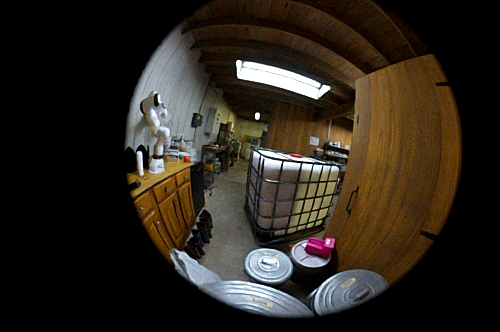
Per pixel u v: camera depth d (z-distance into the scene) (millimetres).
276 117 3141
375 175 601
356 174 760
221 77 1865
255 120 6687
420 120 326
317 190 1358
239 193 2386
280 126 3198
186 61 759
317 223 1516
